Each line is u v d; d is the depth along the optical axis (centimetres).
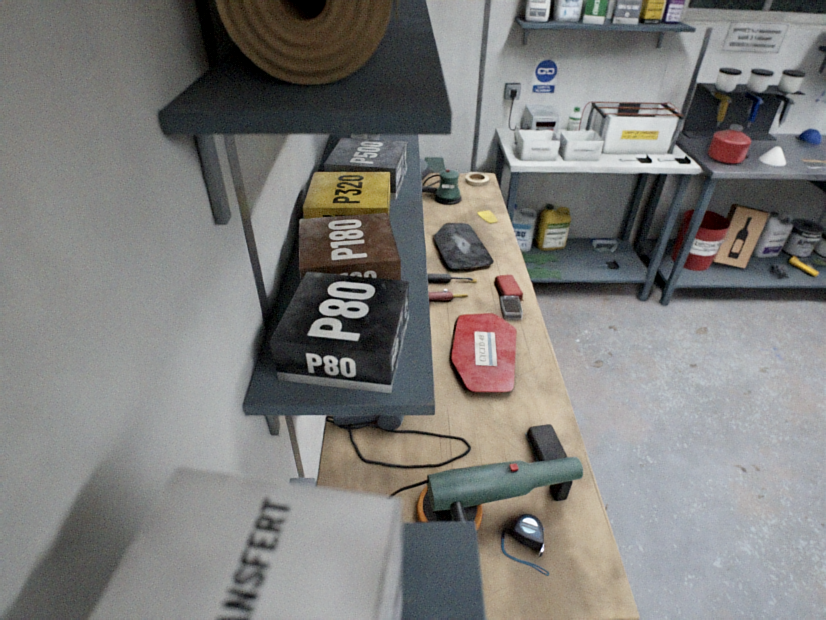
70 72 30.1
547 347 153.5
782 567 189.0
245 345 65.0
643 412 248.6
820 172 260.0
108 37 34.0
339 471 119.4
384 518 24.4
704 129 300.4
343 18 43.0
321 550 23.1
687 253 291.7
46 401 28.2
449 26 269.0
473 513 107.6
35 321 27.4
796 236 324.1
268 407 63.3
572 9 251.2
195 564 22.5
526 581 100.1
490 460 122.2
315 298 68.8
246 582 22.0
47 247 28.3
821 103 294.7
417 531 41.4
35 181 27.3
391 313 66.4
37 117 27.4
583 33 271.5
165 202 42.8
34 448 27.2
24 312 26.6
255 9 42.6
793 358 279.1
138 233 38.4
